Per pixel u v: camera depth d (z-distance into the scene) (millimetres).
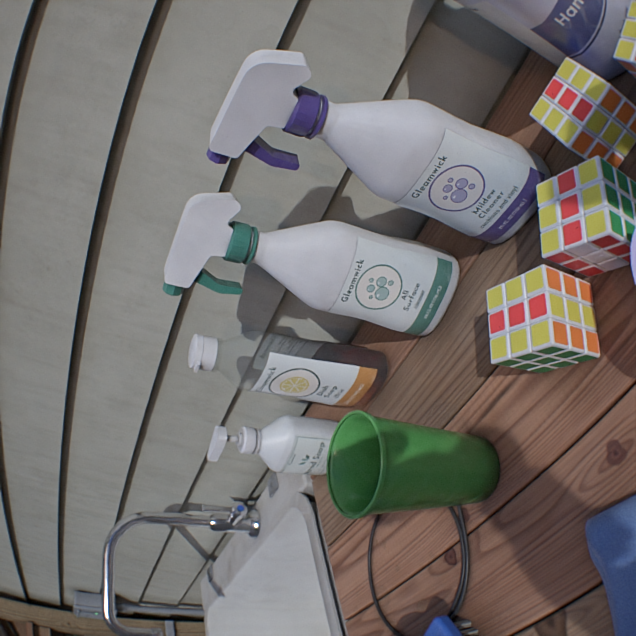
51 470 746
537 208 402
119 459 757
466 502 385
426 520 458
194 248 409
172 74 412
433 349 504
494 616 352
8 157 424
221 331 625
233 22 389
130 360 624
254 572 877
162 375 664
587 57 320
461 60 450
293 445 598
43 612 1127
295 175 503
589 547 282
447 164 361
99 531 911
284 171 499
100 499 831
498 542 373
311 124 334
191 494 881
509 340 340
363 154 355
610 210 280
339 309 464
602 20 286
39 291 528
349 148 353
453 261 484
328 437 617
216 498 896
